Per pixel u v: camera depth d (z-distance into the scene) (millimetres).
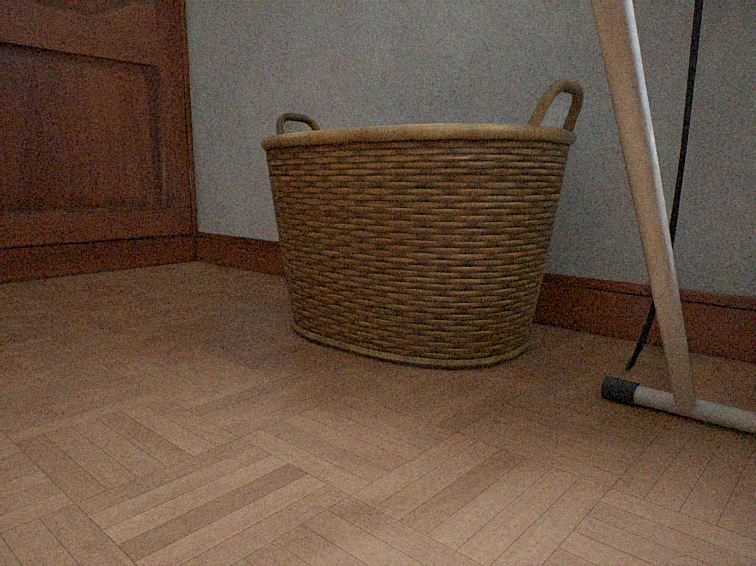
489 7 961
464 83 1013
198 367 740
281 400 630
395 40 1104
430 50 1053
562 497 438
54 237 1395
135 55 1488
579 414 594
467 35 996
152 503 429
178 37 1570
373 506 426
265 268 1472
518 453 509
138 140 1523
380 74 1141
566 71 887
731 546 380
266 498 436
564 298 928
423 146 656
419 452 510
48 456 502
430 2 1038
